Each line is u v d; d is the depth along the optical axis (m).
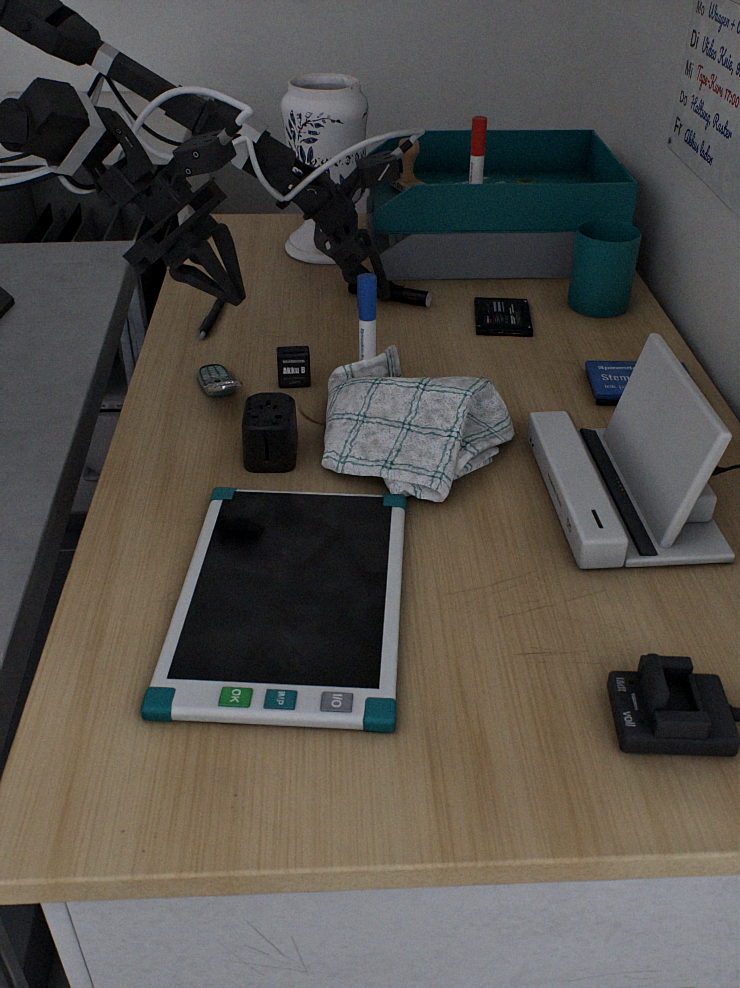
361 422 0.924
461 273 1.294
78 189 0.959
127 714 0.675
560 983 0.713
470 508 0.876
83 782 0.628
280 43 1.776
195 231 0.992
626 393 0.920
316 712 0.660
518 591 0.784
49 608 1.472
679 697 0.665
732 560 0.809
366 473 0.885
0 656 0.734
